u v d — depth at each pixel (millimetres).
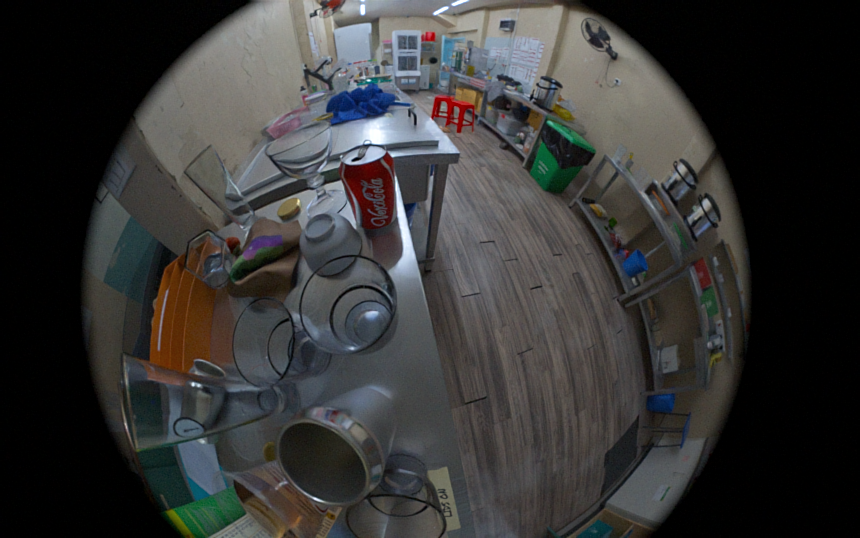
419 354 202
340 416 83
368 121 528
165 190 136
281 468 58
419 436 169
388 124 506
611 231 1254
